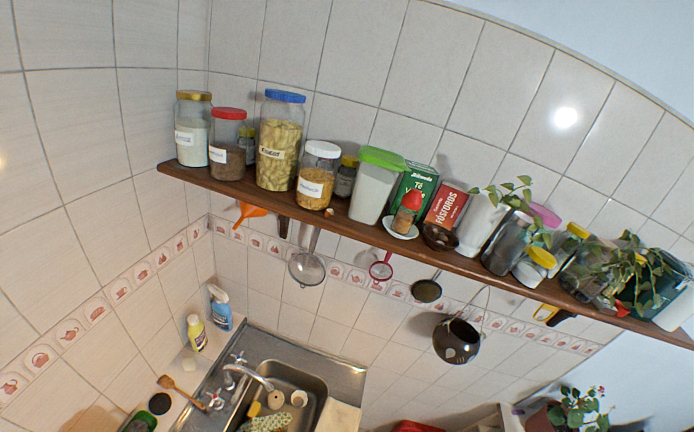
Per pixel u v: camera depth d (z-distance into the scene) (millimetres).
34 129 249
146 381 663
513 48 368
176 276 710
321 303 856
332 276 771
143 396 658
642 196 402
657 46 270
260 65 507
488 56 388
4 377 250
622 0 261
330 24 432
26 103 227
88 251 397
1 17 157
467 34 380
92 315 432
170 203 598
